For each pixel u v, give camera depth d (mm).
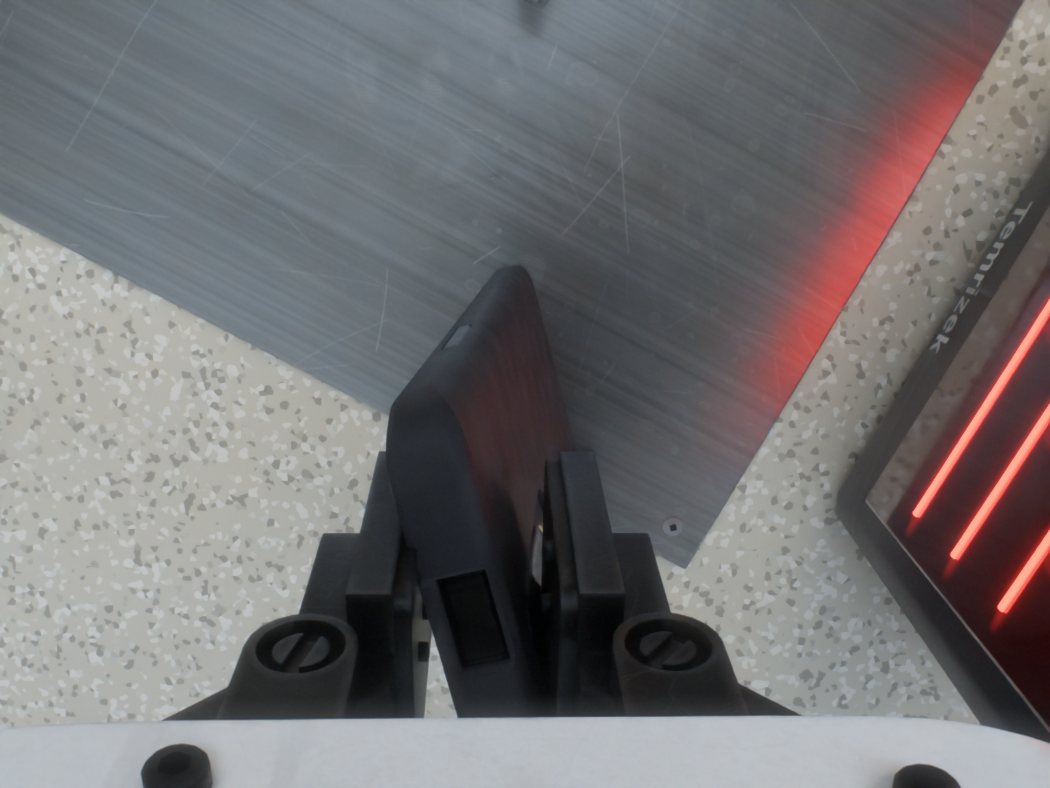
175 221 281
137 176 279
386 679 111
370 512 129
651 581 131
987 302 250
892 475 251
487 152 273
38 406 297
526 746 73
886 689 305
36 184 281
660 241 277
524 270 274
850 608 300
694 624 113
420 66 269
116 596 310
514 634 127
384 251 281
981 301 253
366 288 283
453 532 123
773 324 280
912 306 279
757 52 264
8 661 316
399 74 270
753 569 298
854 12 261
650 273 279
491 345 170
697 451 289
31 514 305
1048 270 226
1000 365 226
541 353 252
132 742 72
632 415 288
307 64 270
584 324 283
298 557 304
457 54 268
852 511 265
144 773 66
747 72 266
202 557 305
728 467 290
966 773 72
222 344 290
